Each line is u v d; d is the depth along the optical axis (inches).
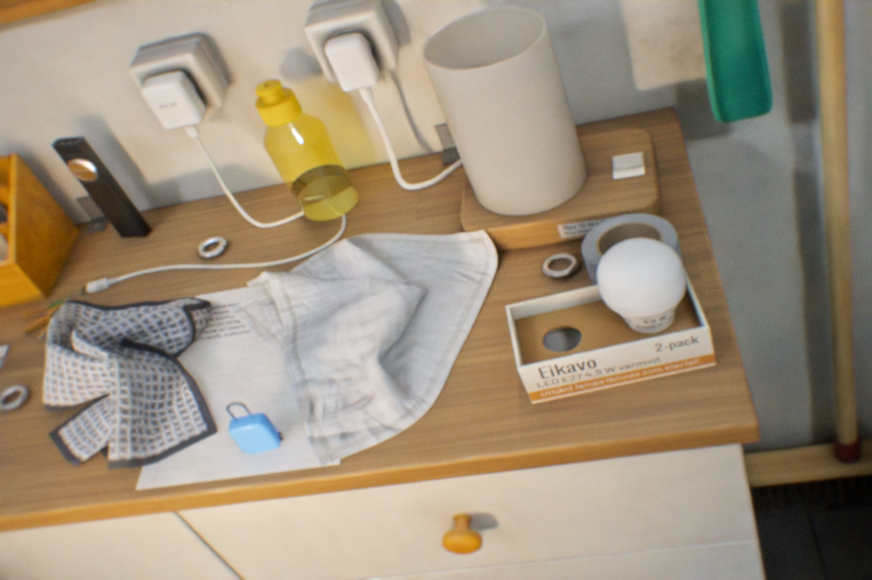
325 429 31.00
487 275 34.23
